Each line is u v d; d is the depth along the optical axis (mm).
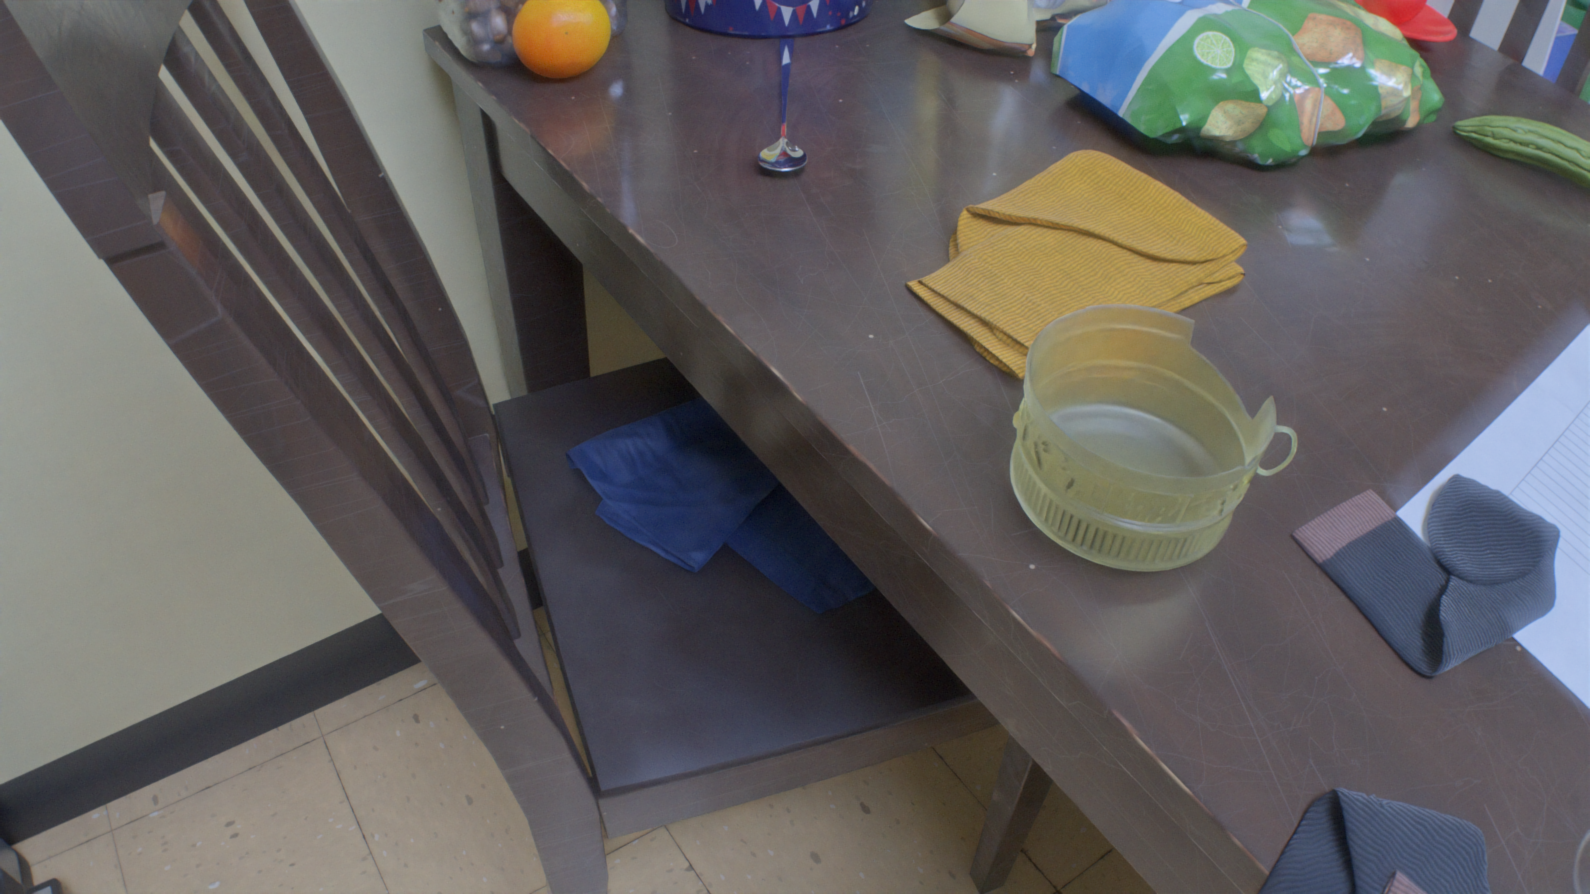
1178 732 329
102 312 772
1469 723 322
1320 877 282
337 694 1198
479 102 699
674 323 594
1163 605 367
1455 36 806
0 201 661
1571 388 460
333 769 1130
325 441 384
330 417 396
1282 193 590
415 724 1180
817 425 444
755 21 722
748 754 667
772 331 481
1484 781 305
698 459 825
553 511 812
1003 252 508
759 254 527
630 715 681
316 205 625
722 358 555
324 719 1179
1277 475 415
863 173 587
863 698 695
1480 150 664
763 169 590
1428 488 408
